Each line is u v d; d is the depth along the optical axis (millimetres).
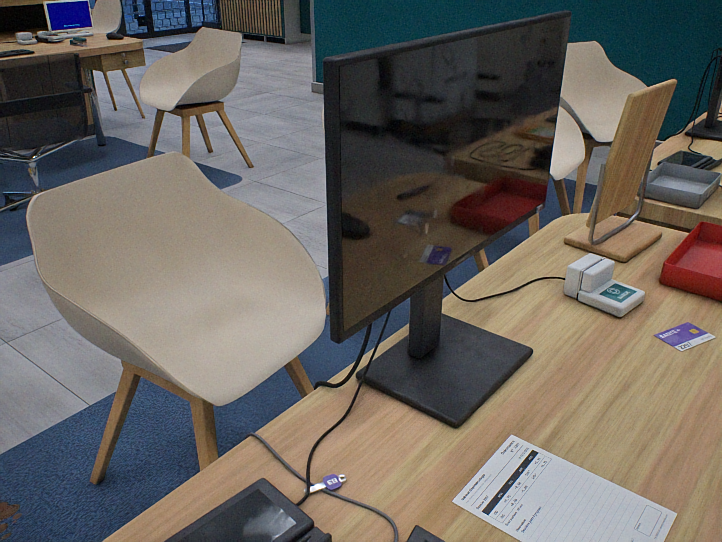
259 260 1795
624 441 852
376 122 660
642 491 776
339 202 652
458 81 760
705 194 1583
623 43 4294
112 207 1625
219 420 2006
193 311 1741
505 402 924
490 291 1212
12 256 3038
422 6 5142
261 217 1778
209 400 1362
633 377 975
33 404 2077
